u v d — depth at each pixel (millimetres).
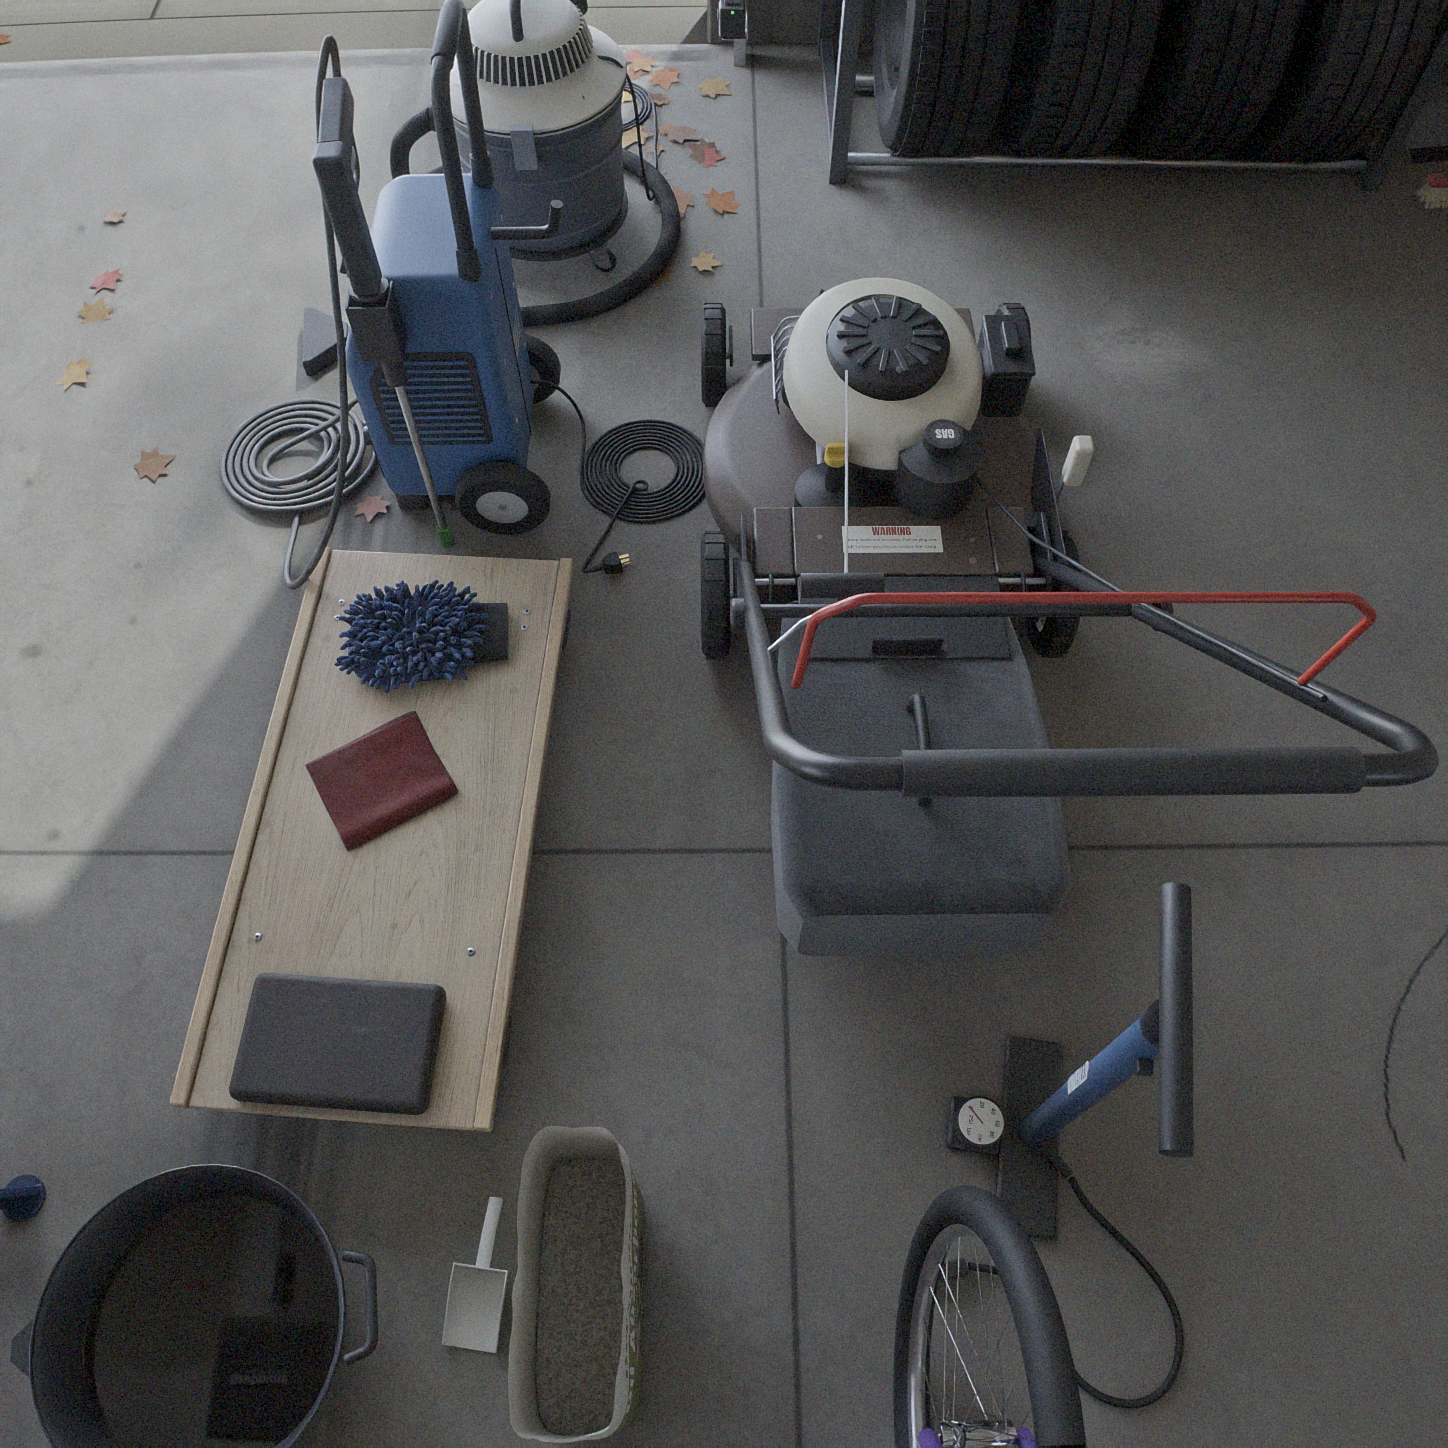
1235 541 2105
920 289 1947
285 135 2650
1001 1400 1472
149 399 2269
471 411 1895
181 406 2260
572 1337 1350
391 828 1742
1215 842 1832
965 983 1728
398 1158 1612
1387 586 2061
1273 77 2199
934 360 1818
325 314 2321
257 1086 1535
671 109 2686
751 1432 1457
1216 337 2346
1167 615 1270
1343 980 1727
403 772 1784
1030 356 1934
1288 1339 1502
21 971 1734
